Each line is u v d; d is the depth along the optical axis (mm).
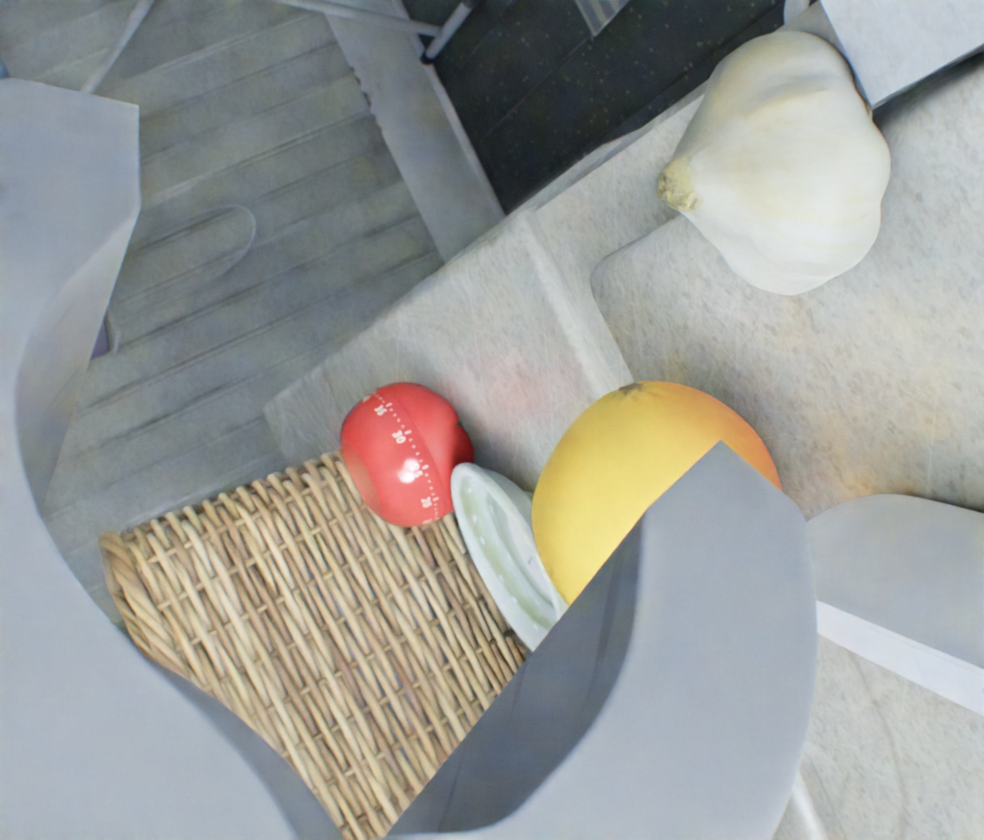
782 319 332
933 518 298
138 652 102
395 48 3063
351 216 3016
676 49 2177
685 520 144
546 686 145
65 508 2799
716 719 122
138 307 2876
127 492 2836
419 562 743
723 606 136
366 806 707
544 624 656
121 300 2867
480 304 588
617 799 111
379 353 761
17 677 97
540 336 544
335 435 952
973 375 276
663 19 2170
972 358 273
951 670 254
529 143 2814
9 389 113
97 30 2901
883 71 253
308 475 740
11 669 97
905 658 268
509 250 533
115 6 2916
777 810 119
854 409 321
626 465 337
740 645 132
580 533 341
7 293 121
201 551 709
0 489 106
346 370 844
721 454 159
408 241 3045
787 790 122
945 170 256
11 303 120
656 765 115
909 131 261
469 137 3073
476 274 576
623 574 138
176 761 98
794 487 362
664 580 134
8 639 98
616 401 351
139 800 94
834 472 341
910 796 378
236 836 96
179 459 2871
